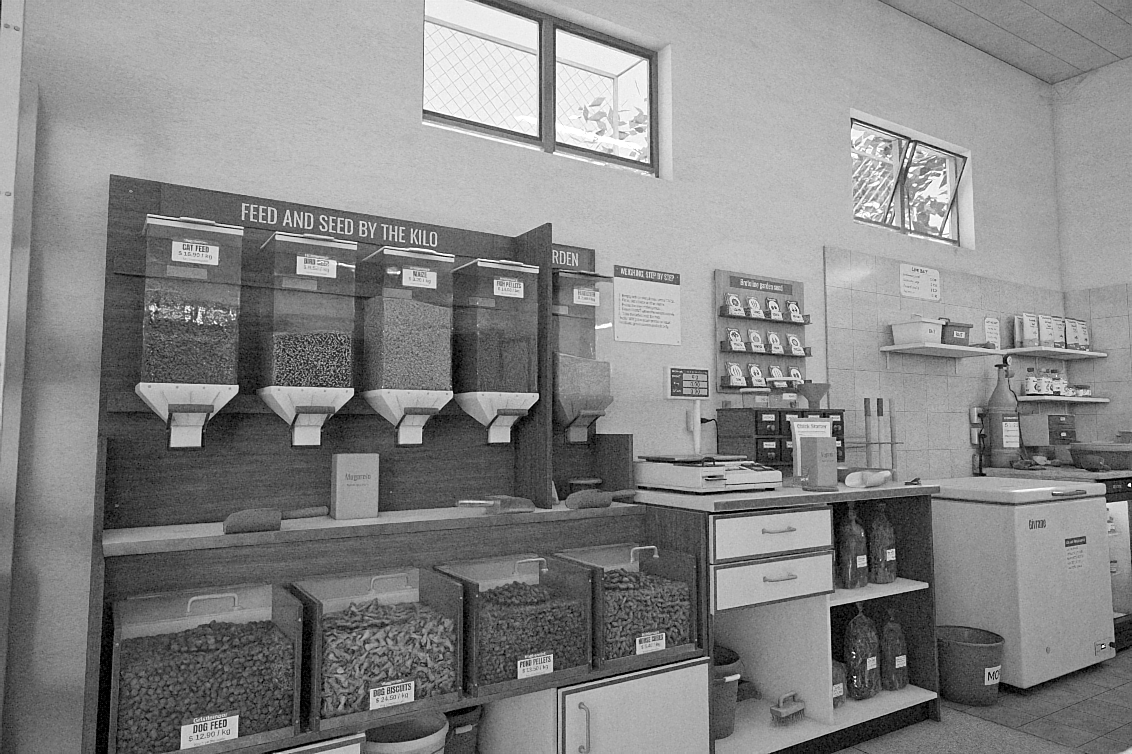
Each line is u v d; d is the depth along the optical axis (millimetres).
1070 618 3308
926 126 4150
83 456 1945
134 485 1972
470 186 2602
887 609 3045
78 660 1911
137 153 2058
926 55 4196
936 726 2806
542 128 2900
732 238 3277
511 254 2633
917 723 2834
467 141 2607
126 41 2062
